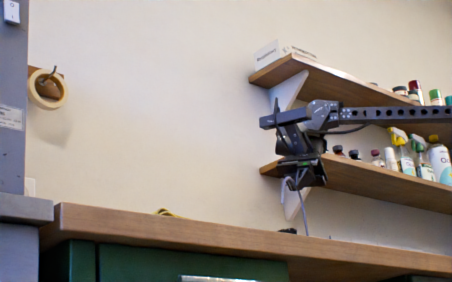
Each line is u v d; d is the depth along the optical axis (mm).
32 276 840
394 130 2523
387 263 1331
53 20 1757
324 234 2199
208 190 1916
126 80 1854
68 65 1737
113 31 1887
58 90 1665
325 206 2256
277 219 2070
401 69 2983
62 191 1591
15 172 913
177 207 1814
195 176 1901
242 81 2196
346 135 2496
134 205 1719
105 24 1876
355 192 2367
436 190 2442
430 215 2700
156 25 2015
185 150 1911
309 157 1537
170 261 1007
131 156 1770
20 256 839
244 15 2334
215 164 1973
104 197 1666
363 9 2944
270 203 2075
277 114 1542
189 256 1035
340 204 2317
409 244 2520
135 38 1936
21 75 975
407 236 2530
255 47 2310
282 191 1441
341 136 2471
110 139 1743
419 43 3204
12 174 909
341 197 2336
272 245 1125
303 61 2116
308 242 1191
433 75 3182
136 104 1848
